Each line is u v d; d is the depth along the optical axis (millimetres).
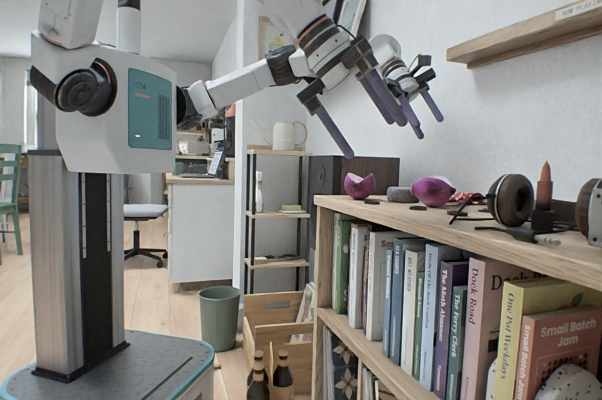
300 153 1940
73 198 1088
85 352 1150
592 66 700
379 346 800
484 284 555
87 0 741
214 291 2003
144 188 6410
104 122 962
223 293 2014
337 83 612
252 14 1994
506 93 889
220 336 1853
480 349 563
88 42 818
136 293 2637
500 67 904
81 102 883
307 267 2005
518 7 853
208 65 6432
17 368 1627
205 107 1295
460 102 1027
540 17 718
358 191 889
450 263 622
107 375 1135
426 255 652
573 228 538
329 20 604
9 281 2753
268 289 2146
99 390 1057
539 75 807
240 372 1695
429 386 647
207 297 1978
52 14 755
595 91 696
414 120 922
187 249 2656
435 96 1120
